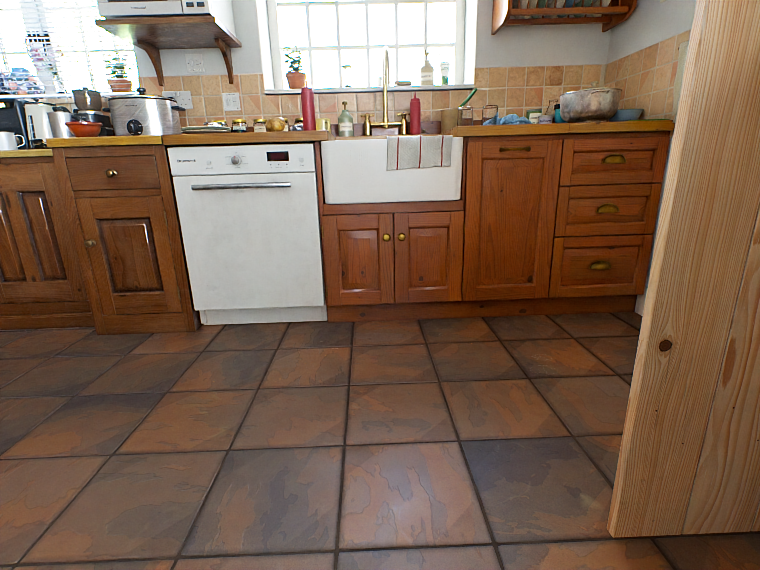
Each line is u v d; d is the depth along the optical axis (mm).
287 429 1160
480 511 869
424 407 1245
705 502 765
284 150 1656
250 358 1601
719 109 566
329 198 1705
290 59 2202
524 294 1864
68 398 1355
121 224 1736
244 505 902
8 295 1942
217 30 1798
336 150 1645
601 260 1824
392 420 1186
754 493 762
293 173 1688
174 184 1688
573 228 1782
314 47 2296
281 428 1165
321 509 886
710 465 741
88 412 1272
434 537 812
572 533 811
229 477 986
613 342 1644
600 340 1665
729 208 607
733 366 683
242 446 1095
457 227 1768
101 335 1872
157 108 1837
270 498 919
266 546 803
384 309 1927
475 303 1930
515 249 1804
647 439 721
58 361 1625
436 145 1644
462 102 2158
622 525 776
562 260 1825
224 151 1652
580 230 1785
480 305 1933
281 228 1751
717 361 680
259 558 779
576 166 1713
